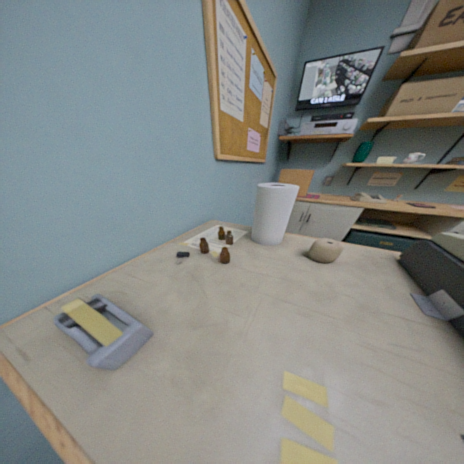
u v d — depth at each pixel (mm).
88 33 221
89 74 235
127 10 248
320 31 919
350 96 995
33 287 259
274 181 1612
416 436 143
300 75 1063
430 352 209
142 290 299
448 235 314
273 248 461
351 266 386
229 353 203
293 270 366
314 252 386
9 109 188
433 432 146
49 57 200
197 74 398
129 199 351
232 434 142
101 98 255
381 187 1293
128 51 265
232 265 379
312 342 218
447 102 773
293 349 209
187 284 316
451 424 151
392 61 890
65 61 212
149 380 176
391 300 290
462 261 275
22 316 244
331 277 346
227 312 259
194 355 200
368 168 1245
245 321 245
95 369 184
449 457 133
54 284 283
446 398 168
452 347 216
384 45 868
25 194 220
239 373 184
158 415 152
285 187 354
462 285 251
